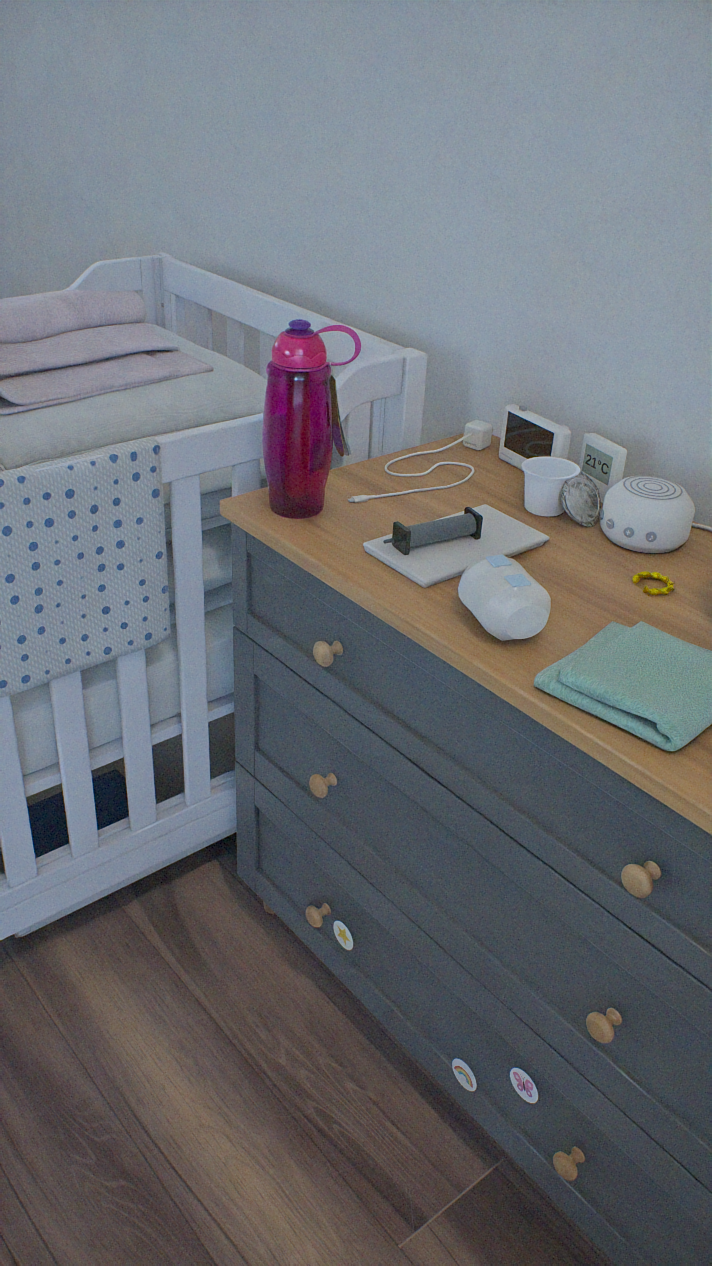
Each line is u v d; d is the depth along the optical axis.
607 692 0.979
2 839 1.452
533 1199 1.373
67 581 1.331
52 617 1.343
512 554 1.267
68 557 1.314
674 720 0.949
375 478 1.454
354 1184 1.379
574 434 1.517
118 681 1.469
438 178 1.572
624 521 1.278
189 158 2.058
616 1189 1.184
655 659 1.043
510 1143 1.314
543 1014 1.178
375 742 1.278
